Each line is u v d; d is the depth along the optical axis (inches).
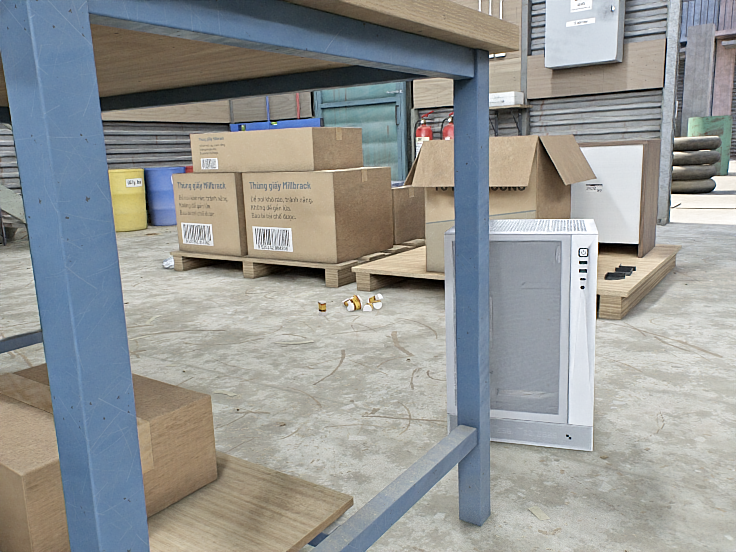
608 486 44.92
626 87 179.90
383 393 63.26
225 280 123.65
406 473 34.33
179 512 30.68
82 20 16.25
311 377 68.55
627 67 178.89
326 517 29.71
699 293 98.91
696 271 115.03
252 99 259.63
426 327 85.86
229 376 69.91
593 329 48.05
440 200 99.69
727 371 65.98
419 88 216.15
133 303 107.11
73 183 16.33
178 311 100.30
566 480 45.87
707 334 78.41
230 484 33.03
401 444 52.26
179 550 27.77
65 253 16.30
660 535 39.32
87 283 16.85
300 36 23.34
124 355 17.94
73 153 16.28
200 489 32.68
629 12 179.52
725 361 68.89
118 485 18.13
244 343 81.88
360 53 26.48
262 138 119.99
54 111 15.81
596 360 70.52
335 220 112.32
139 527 18.84
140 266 143.51
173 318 96.07
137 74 41.01
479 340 38.40
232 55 34.45
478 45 34.31
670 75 169.99
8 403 32.80
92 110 16.62
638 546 38.32
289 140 116.67
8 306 108.68
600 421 55.24
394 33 28.50
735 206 213.12
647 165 105.70
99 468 17.58
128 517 18.49
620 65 179.80
